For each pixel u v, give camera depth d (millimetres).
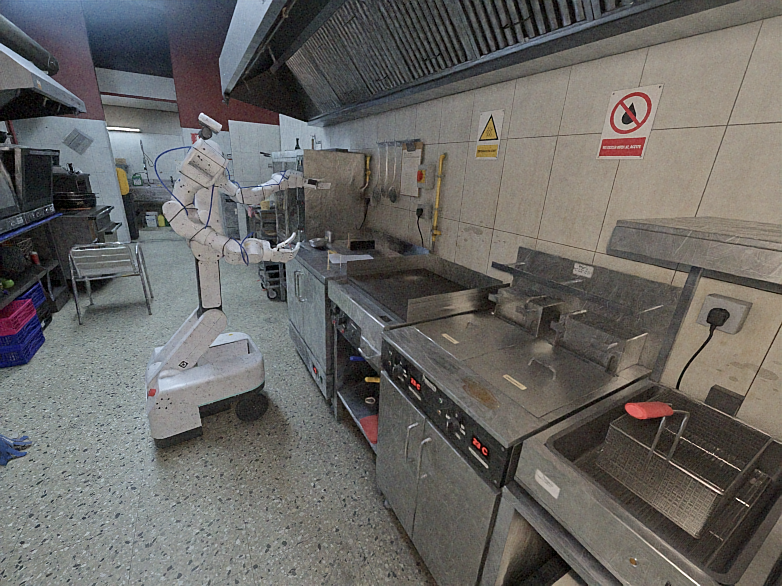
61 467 1603
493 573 846
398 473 1259
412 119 2057
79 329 2899
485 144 1580
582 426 786
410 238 2249
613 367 1033
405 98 1869
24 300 2541
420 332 1231
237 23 1842
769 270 467
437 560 1086
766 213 825
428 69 1653
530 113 1358
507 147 1477
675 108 954
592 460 813
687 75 921
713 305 897
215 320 1802
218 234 1505
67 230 3399
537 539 1041
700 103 906
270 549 1312
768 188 817
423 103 1945
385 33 1626
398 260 1892
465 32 1307
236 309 3476
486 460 814
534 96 1332
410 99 1888
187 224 1442
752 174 838
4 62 2422
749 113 827
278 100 3122
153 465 1646
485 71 1332
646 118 1016
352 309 1475
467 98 1644
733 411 770
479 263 1719
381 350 1249
